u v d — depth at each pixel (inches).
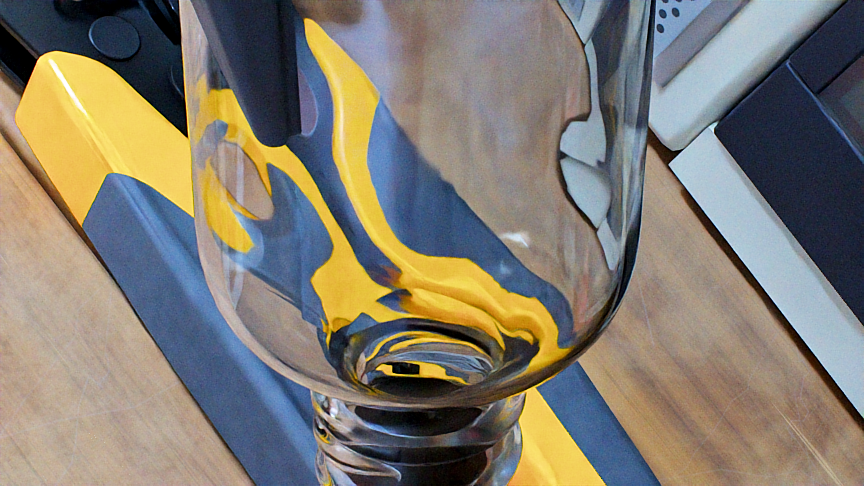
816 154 16.62
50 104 15.20
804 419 17.61
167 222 14.79
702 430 17.13
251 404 14.57
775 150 16.90
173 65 15.61
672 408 17.10
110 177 14.91
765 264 17.61
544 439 15.05
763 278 17.69
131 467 14.93
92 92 15.10
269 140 6.34
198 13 6.46
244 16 5.93
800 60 16.33
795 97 16.52
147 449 15.04
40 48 15.36
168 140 15.14
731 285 17.92
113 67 15.52
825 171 16.63
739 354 17.63
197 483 15.09
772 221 17.35
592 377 16.91
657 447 16.87
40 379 14.94
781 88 16.58
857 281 16.88
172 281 14.74
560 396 15.29
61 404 14.92
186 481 15.06
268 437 14.57
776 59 16.73
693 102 17.40
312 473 14.35
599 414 15.34
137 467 14.95
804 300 17.47
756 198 17.37
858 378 17.42
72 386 15.02
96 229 15.30
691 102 17.42
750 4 16.56
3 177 15.52
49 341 15.09
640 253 17.67
